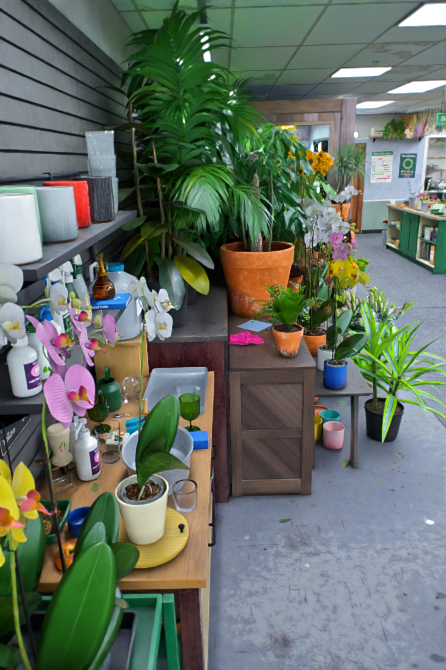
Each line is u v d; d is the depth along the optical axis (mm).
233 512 2765
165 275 2472
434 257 8141
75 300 978
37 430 1624
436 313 6093
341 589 2252
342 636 2031
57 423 1814
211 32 2430
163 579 1248
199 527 1420
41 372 1219
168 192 2854
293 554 2459
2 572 902
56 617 795
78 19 2302
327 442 3325
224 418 2671
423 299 6698
